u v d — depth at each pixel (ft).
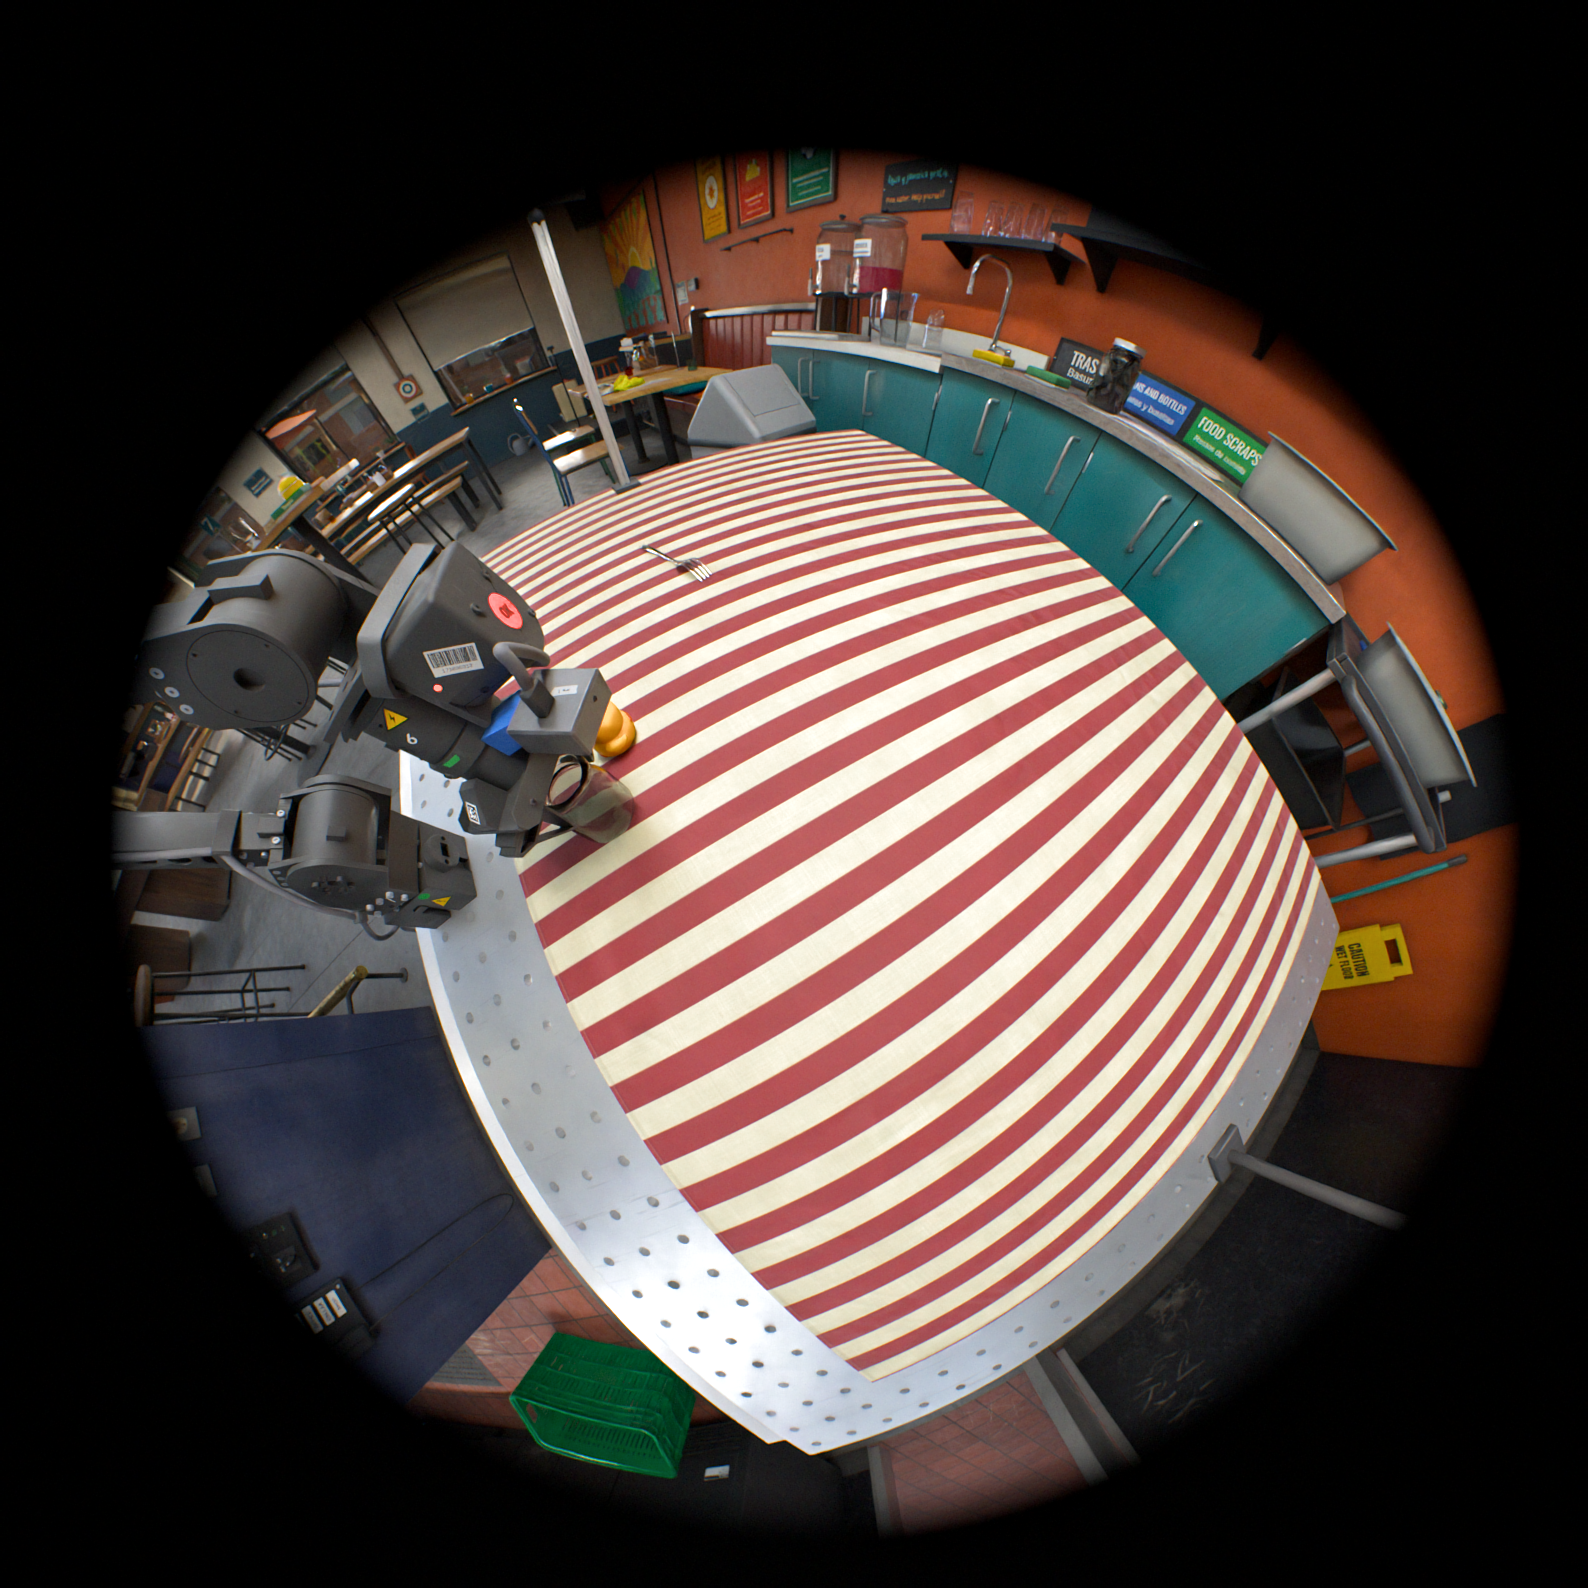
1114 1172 0.744
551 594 1.394
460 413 5.326
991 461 2.208
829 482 1.712
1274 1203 1.447
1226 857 1.062
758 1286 0.659
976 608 1.358
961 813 1.081
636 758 1.116
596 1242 0.672
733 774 1.102
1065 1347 1.640
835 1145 0.812
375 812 0.612
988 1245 0.696
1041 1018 0.910
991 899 1.009
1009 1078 0.862
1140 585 1.943
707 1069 0.867
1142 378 1.224
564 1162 0.753
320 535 1.708
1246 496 0.925
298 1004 2.538
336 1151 1.032
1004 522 1.649
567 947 0.944
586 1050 0.864
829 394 2.818
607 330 5.507
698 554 1.444
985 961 0.959
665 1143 0.797
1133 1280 1.924
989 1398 1.458
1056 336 1.423
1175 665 1.367
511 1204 2.088
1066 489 1.893
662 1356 0.531
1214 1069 0.821
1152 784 1.140
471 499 6.103
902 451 1.969
